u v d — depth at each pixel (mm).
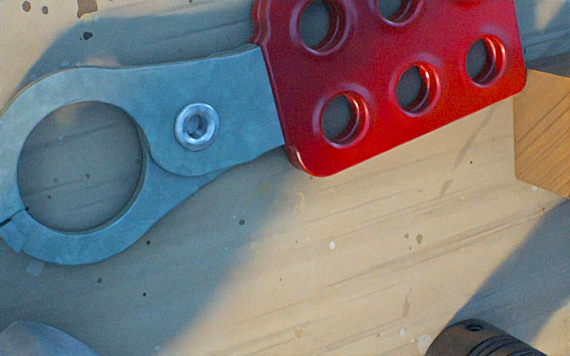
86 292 206
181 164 202
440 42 223
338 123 224
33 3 188
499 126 245
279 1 203
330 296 233
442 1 221
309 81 211
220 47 208
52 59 193
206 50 206
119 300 210
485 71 236
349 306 236
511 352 235
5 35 187
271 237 223
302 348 233
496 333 245
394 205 236
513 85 235
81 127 198
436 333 250
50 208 199
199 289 218
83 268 205
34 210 198
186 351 220
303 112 211
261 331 227
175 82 198
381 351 244
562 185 235
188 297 217
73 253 199
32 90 185
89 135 199
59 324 205
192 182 207
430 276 245
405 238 239
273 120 209
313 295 231
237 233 219
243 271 222
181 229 213
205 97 201
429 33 221
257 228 221
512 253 256
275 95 208
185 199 207
